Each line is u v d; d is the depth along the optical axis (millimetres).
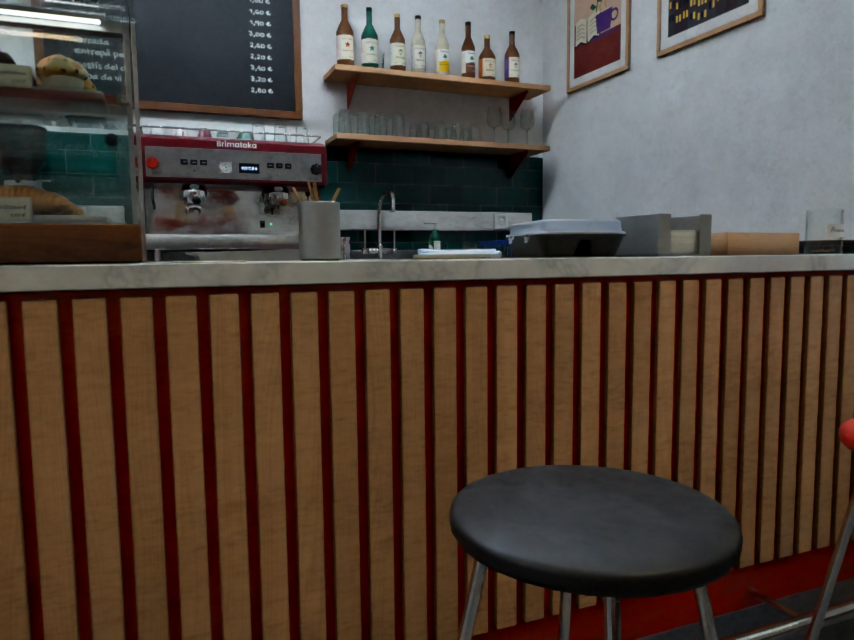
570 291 1168
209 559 982
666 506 721
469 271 1082
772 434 1390
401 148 3351
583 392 1197
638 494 759
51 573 890
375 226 3337
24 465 879
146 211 2640
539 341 1152
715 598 1386
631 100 3022
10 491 863
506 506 726
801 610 1486
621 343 1220
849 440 1005
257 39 3075
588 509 718
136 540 927
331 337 1010
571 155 3474
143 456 922
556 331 1164
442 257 1156
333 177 3281
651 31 2883
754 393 1360
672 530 658
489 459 1150
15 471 864
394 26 3200
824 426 1449
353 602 1060
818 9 2164
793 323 1386
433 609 1133
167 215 2670
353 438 1037
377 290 1032
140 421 916
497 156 3615
